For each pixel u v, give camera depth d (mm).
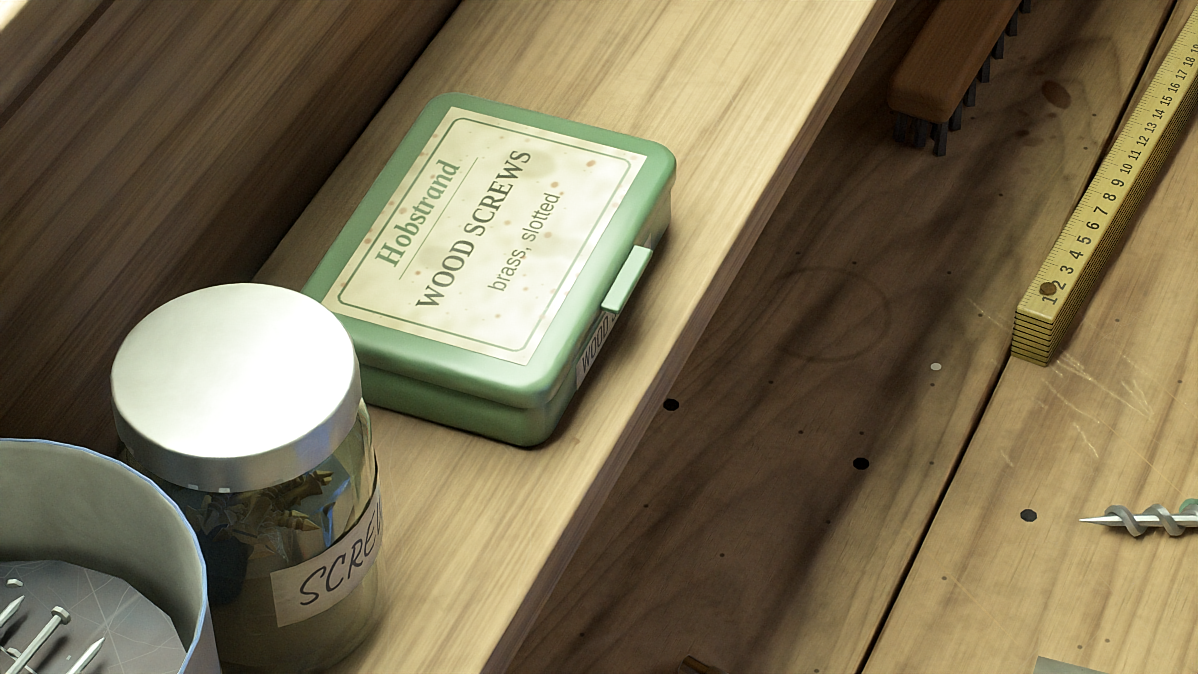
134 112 765
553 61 931
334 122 892
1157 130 1222
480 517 790
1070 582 1081
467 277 817
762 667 1054
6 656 650
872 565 1088
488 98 918
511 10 950
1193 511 1091
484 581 774
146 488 641
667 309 848
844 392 1153
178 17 773
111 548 669
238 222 847
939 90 1219
